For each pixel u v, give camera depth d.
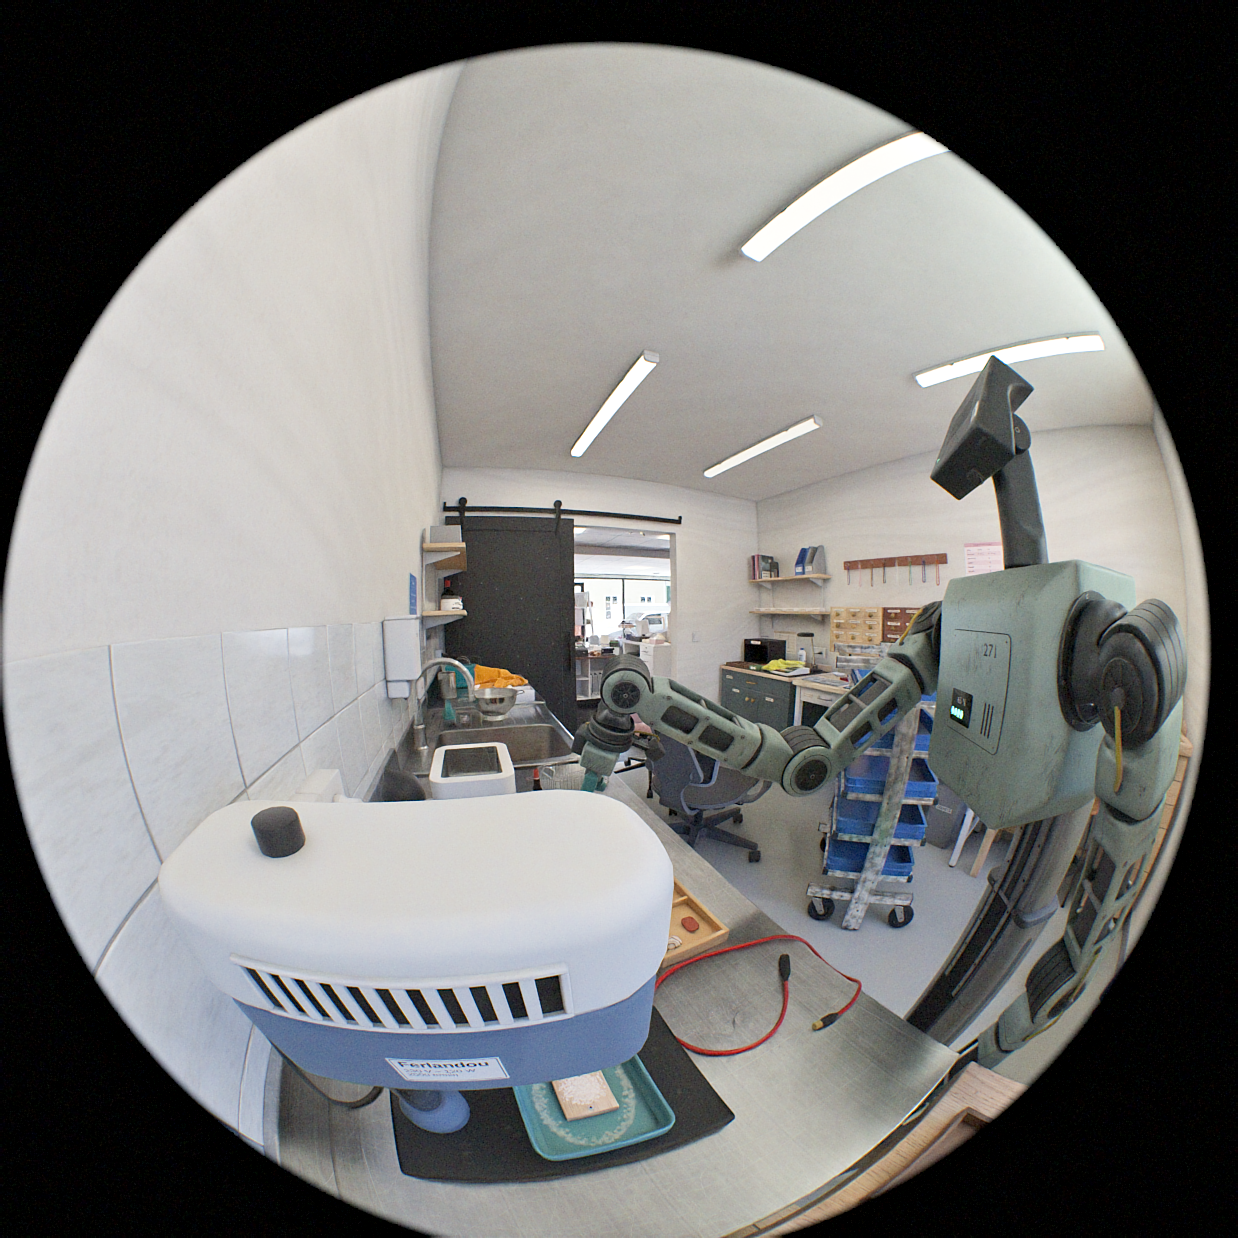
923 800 1.006
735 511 3.478
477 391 1.582
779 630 3.418
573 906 0.096
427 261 0.647
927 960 0.759
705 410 1.842
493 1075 0.087
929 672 0.441
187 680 0.165
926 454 1.736
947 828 1.413
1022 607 0.200
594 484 2.972
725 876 1.690
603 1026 0.102
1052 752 0.156
